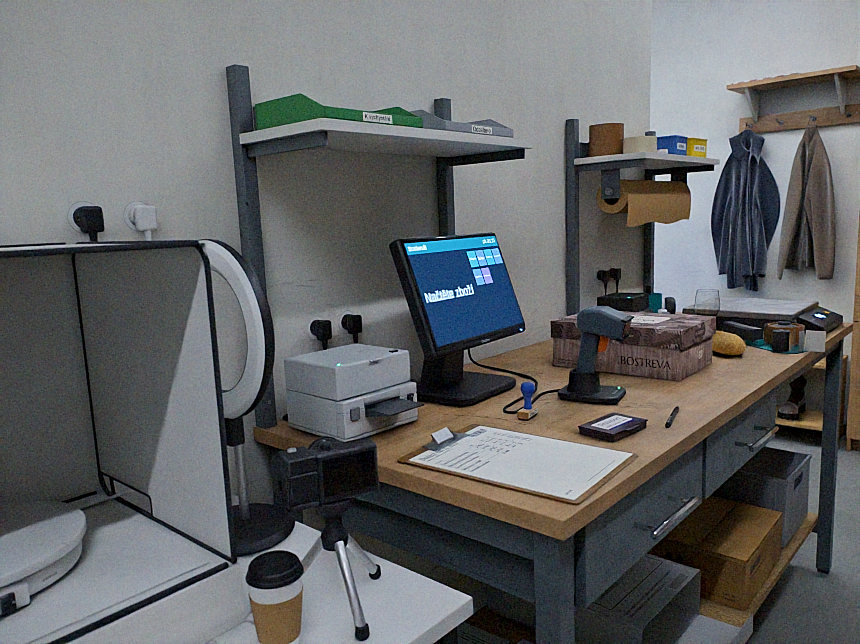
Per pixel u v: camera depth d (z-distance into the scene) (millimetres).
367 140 1233
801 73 3317
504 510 925
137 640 755
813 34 3468
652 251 2559
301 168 1363
